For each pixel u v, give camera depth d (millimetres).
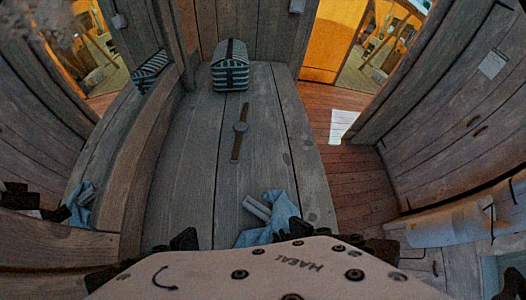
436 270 401
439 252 433
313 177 339
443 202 744
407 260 665
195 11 439
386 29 2741
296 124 427
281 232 212
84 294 50
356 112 1890
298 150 377
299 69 741
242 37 572
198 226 258
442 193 648
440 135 687
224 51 410
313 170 349
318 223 280
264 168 342
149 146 287
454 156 564
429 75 625
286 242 61
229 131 392
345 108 1901
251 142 378
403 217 984
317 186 327
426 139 827
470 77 345
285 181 328
